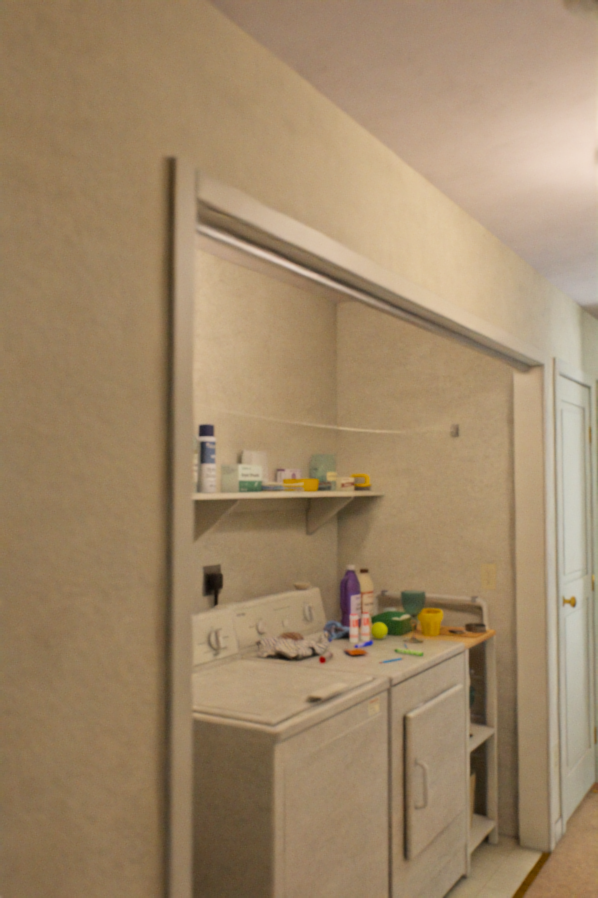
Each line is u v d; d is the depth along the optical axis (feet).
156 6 4.798
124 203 4.526
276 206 5.864
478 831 11.446
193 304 4.949
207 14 5.220
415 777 9.133
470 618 12.541
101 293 4.358
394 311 7.915
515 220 9.558
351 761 8.094
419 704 9.523
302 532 12.780
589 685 14.087
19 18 3.937
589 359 14.669
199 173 5.032
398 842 8.948
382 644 10.684
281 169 5.934
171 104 4.892
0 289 3.803
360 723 8.289
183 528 4.817
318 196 6.389
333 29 5.558
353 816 8.101
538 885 10.593
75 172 4.221
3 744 3.755
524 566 11.880
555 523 12.340
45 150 4.054
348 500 12.522
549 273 11.943
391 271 7.406
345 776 7.981
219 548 10.944
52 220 4.082
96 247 4.335
